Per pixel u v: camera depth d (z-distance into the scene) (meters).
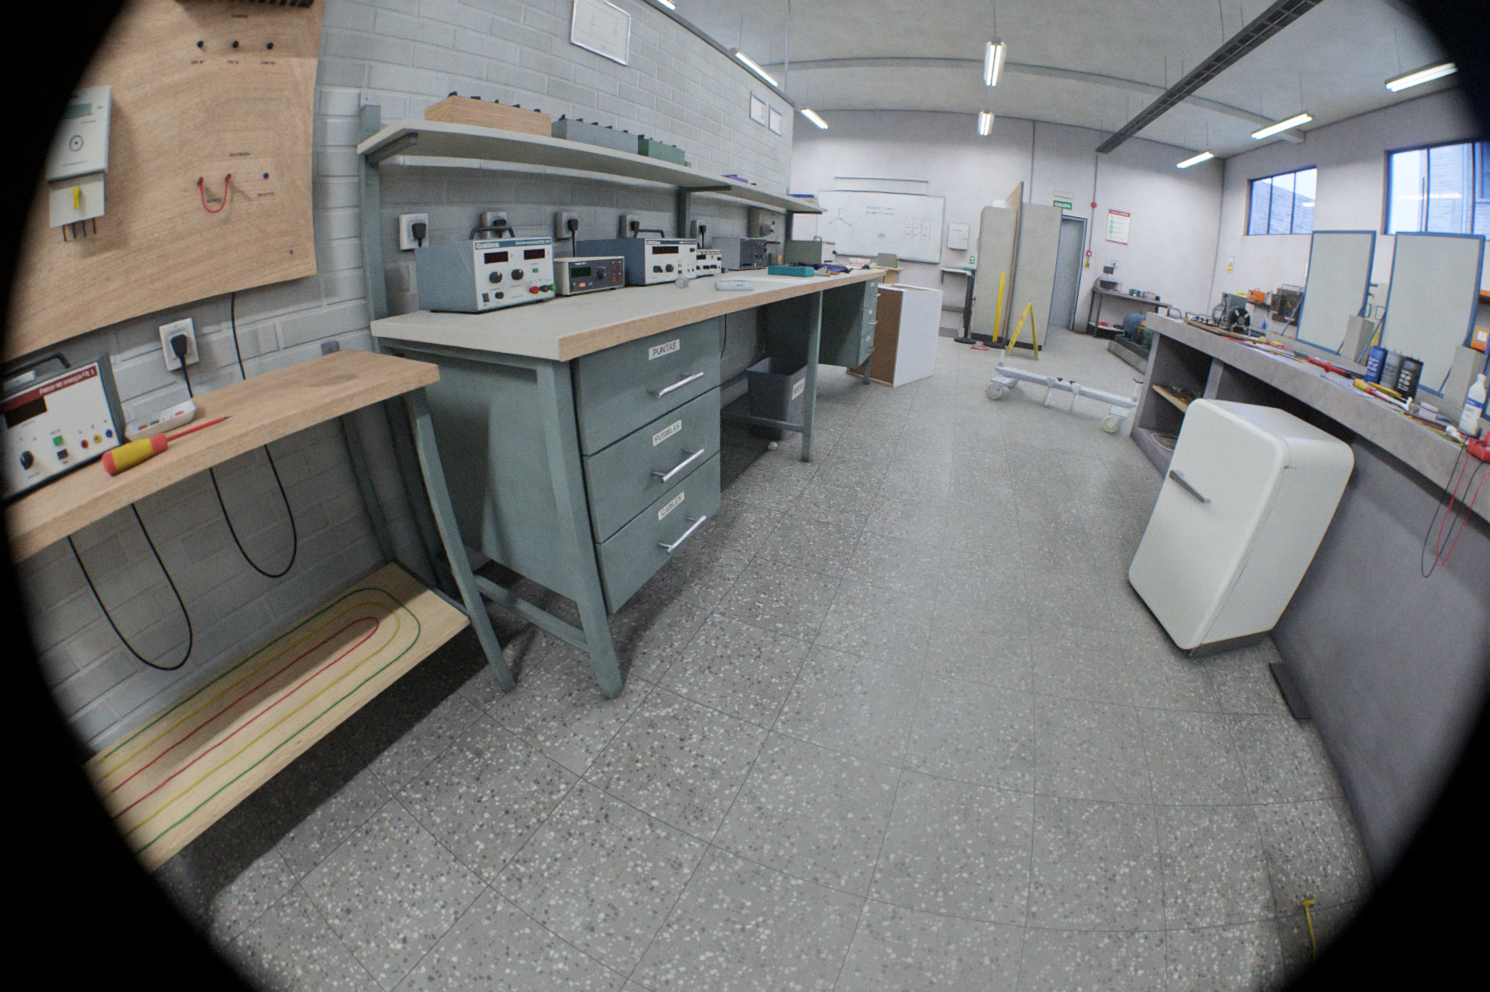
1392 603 0.504
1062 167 6.868
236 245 0.546
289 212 0.638
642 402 0.920
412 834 0.553
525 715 0.894
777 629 1.240
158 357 0.445
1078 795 0.701
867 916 0.535
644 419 0.937
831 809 0.748
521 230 1.316
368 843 0.497
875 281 3.100
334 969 0.242
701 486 1.223
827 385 3.464
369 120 0.733
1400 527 0.535
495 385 0.839
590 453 0.797
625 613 1.261
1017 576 1.443
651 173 1.589
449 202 1.053
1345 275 1.461
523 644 1.099
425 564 1.164
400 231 0.935
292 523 0.751
